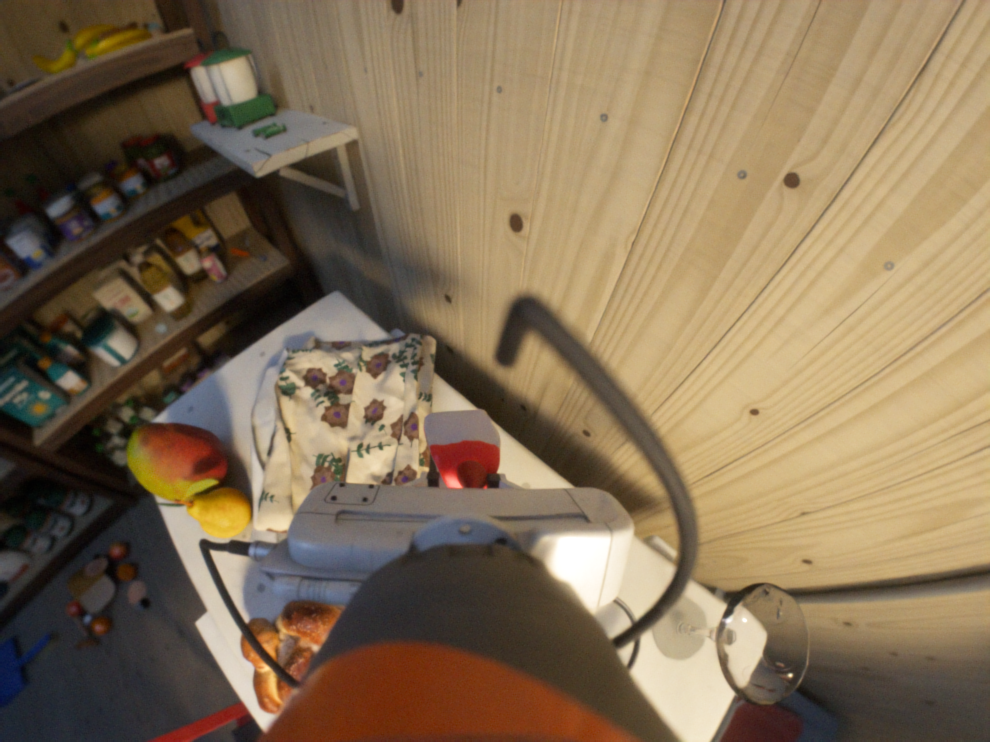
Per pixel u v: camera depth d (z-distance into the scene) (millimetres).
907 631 306
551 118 287
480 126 345
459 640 60
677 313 340
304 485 389
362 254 819
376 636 63
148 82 640
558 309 469
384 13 298
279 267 1098
